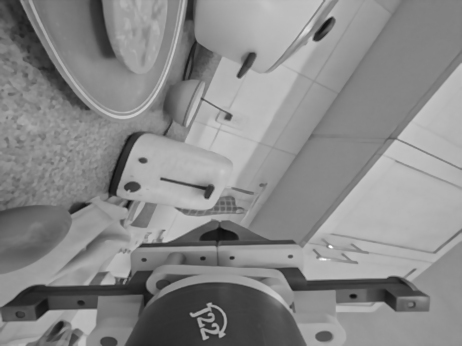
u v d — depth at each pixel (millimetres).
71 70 94
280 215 653
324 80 611
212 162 284
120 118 164
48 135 114
